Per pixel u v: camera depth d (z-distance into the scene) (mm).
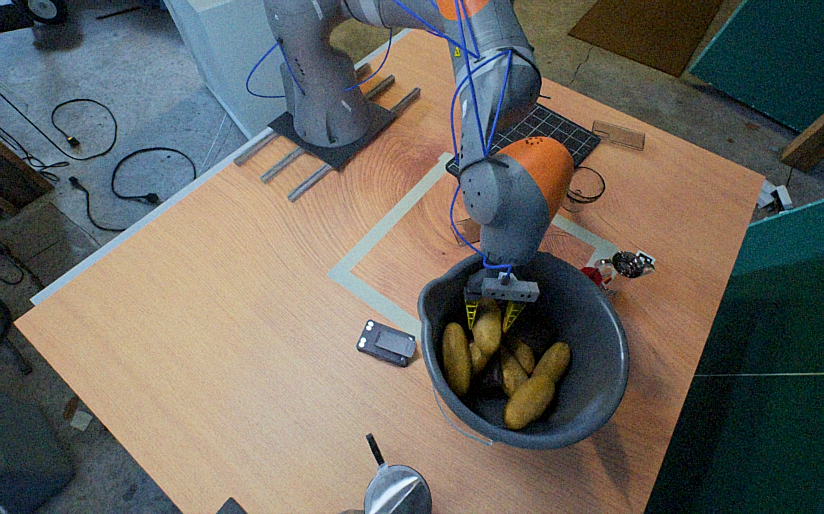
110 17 2772
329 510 720
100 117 2261
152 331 879
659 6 3063
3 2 2826
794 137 2357
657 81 2592
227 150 2161
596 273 788
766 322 1205
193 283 942
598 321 699
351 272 971
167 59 2551
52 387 1508
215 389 821
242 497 726
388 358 840
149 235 1007
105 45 2606
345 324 902
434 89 1337
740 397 1102
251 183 1104
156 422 785
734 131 2367
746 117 2436
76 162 2084
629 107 2450
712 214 1098
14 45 2576
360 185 1112
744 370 1150
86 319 889
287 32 865
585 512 730
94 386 816
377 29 2798
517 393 709
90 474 1367
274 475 745
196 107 2329
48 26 2695
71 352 850
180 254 981
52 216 1908
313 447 771
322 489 736
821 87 2174
